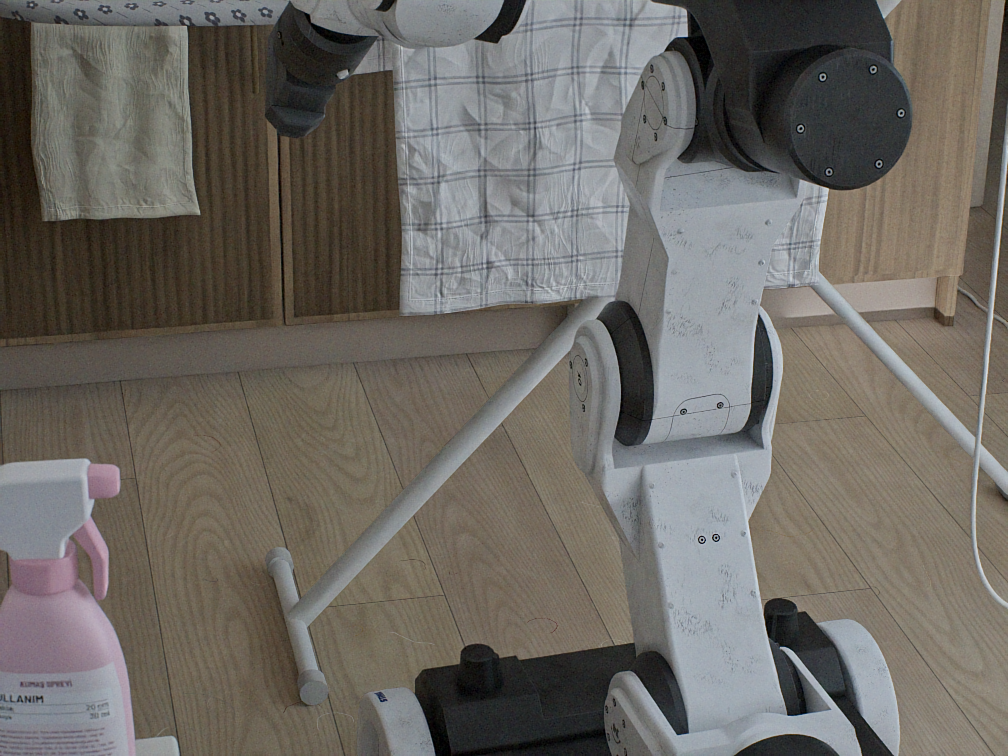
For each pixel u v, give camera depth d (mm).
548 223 2515
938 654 2883
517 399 2821
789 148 1771
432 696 2408
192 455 3372
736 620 2202
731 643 2195
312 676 2748
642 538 2223
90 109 3283
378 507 3228
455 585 3027
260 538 3139
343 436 3438
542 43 2424
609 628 2930
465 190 2486
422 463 3358
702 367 2147
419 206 2480
